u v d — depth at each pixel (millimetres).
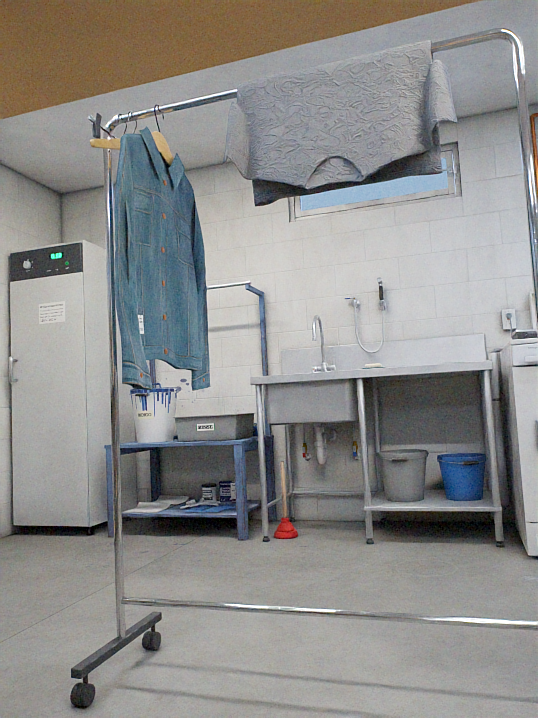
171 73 189
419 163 1503
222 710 1427
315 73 1559
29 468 3718
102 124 3462
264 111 1599
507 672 1549
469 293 3526
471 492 3059
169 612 2147
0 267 3849
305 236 3872
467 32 2765
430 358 3561
